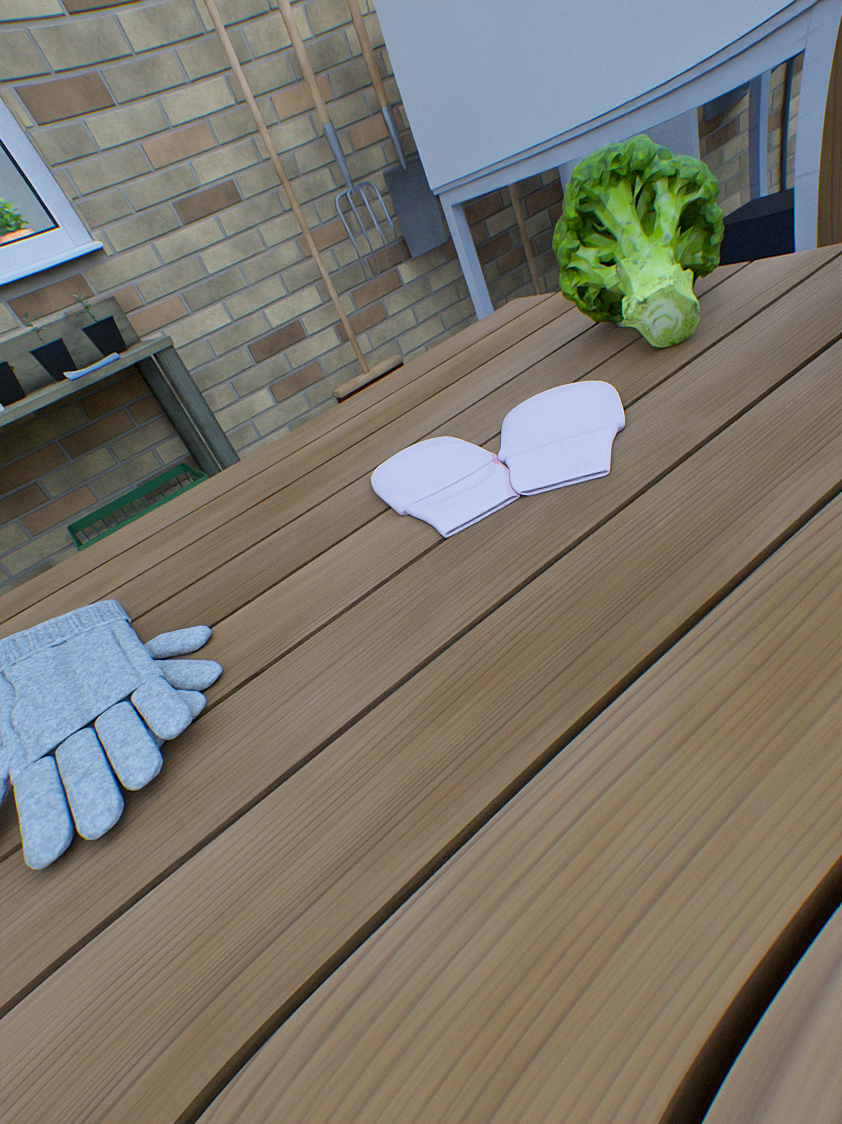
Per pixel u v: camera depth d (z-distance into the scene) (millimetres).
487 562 351
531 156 1721
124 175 1910
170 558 552
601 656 260
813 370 390
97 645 406
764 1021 151
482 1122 155
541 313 761
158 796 295
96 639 423
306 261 2243
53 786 307
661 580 284
